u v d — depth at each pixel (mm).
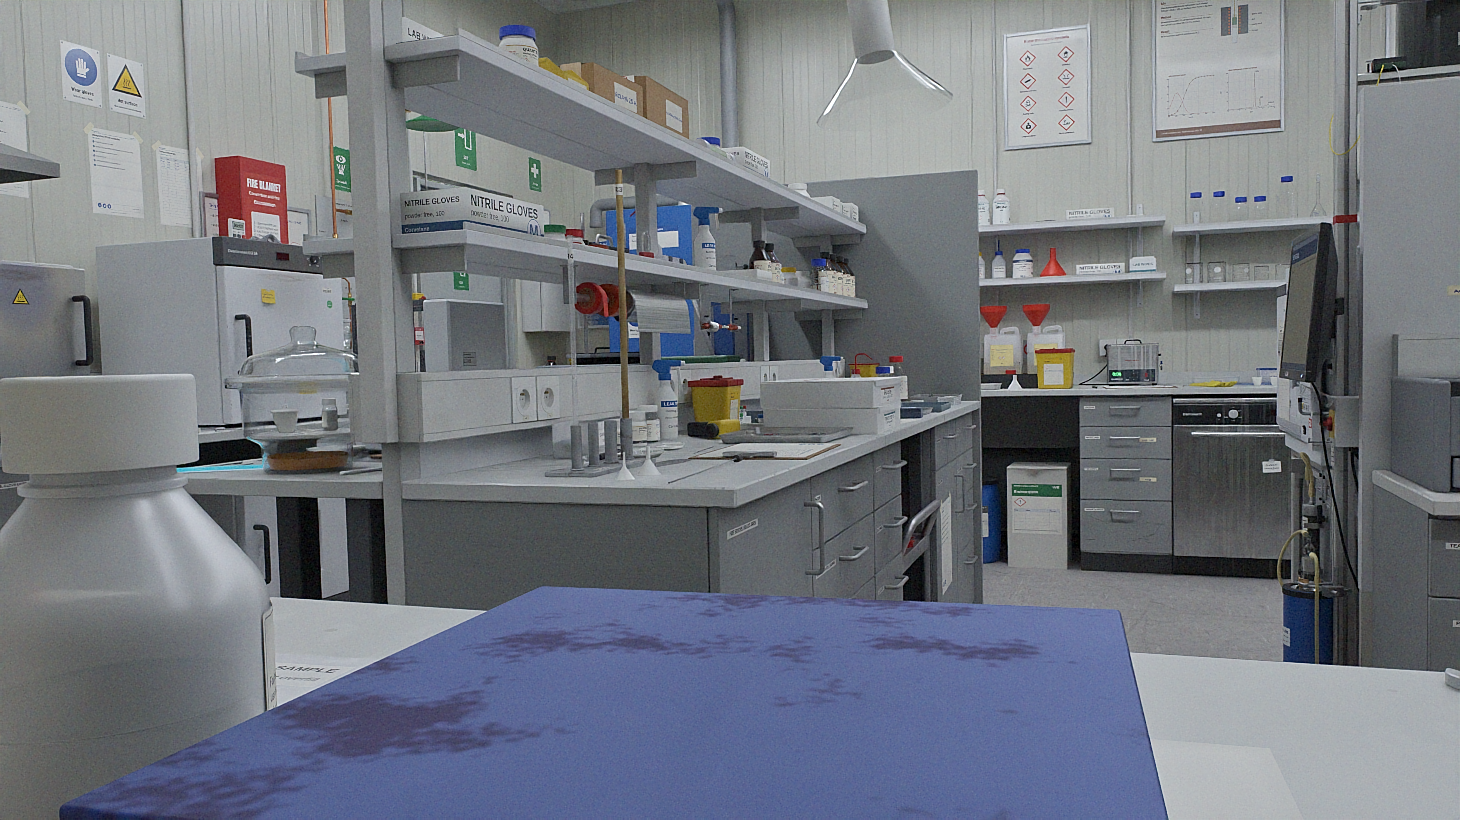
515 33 1954
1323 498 2807
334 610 610
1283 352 2747
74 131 3707
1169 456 5125
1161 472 5141
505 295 6346
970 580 4183
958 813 143
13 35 3504
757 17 6428
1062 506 5370
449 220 1736
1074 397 5759
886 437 2567
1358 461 2731
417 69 1737
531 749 170
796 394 2633
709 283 2727
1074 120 5859
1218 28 5599
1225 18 5585
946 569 3612
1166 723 394
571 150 2506
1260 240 5592
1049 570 5370
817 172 6357
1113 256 5836
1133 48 5745
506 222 1834
